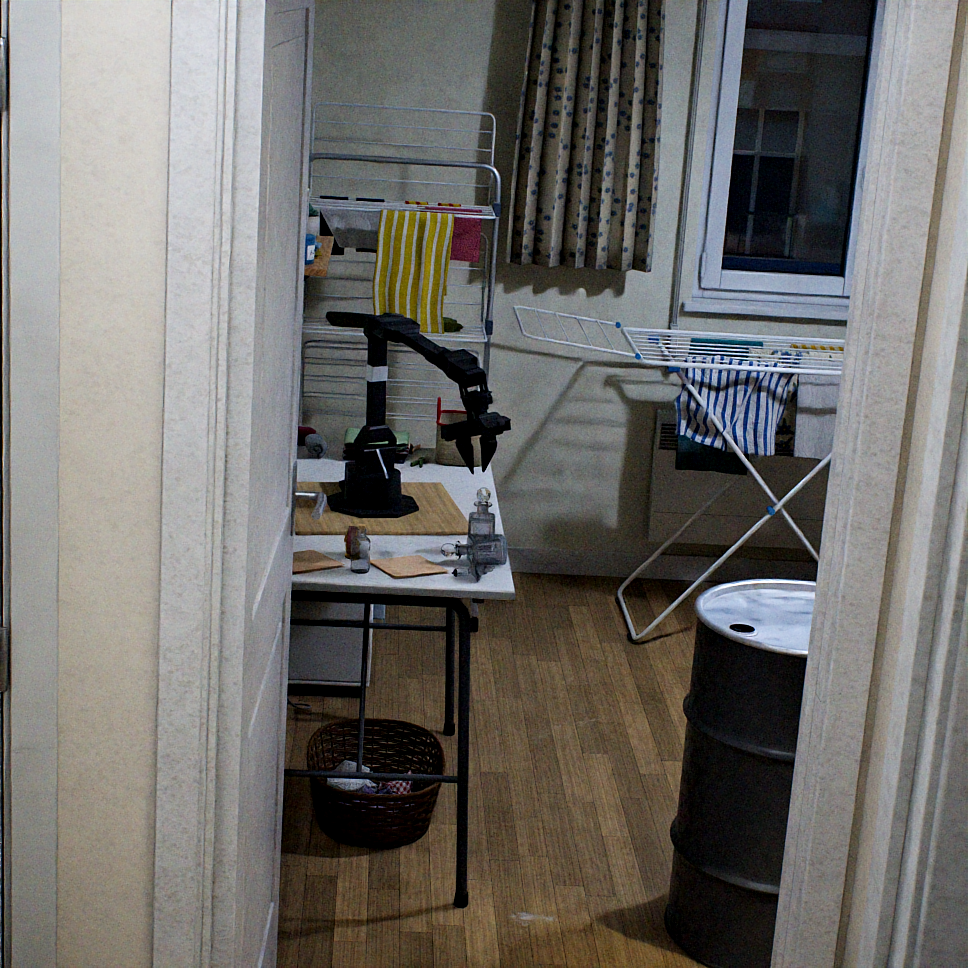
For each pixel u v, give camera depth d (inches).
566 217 233.61
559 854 170.68
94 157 91.24
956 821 48.22
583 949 154.16
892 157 93.21
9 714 98.82
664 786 186.84
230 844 107.83
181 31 89.38
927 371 95.05
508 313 242.05
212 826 102.48
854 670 100.13
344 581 147.95
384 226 211.75
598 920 159.11
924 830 48.72
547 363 244.11
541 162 231.89
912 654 48.86
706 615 149.91
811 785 102.30
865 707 100.74
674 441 246.51
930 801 48.51
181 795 100.07
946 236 93.01
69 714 99.00
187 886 101.54
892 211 93.51
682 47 234.05
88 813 100.59
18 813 99.87
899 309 94.89
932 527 47.78
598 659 220.82
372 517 164.20
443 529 162.32
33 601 96.71
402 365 243.18
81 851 101.17
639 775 189.04
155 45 89.95
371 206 213.63
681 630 232.85
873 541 98.20
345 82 233.08
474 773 186.78
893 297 94.70
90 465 95.40
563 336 243.25
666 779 188.53
